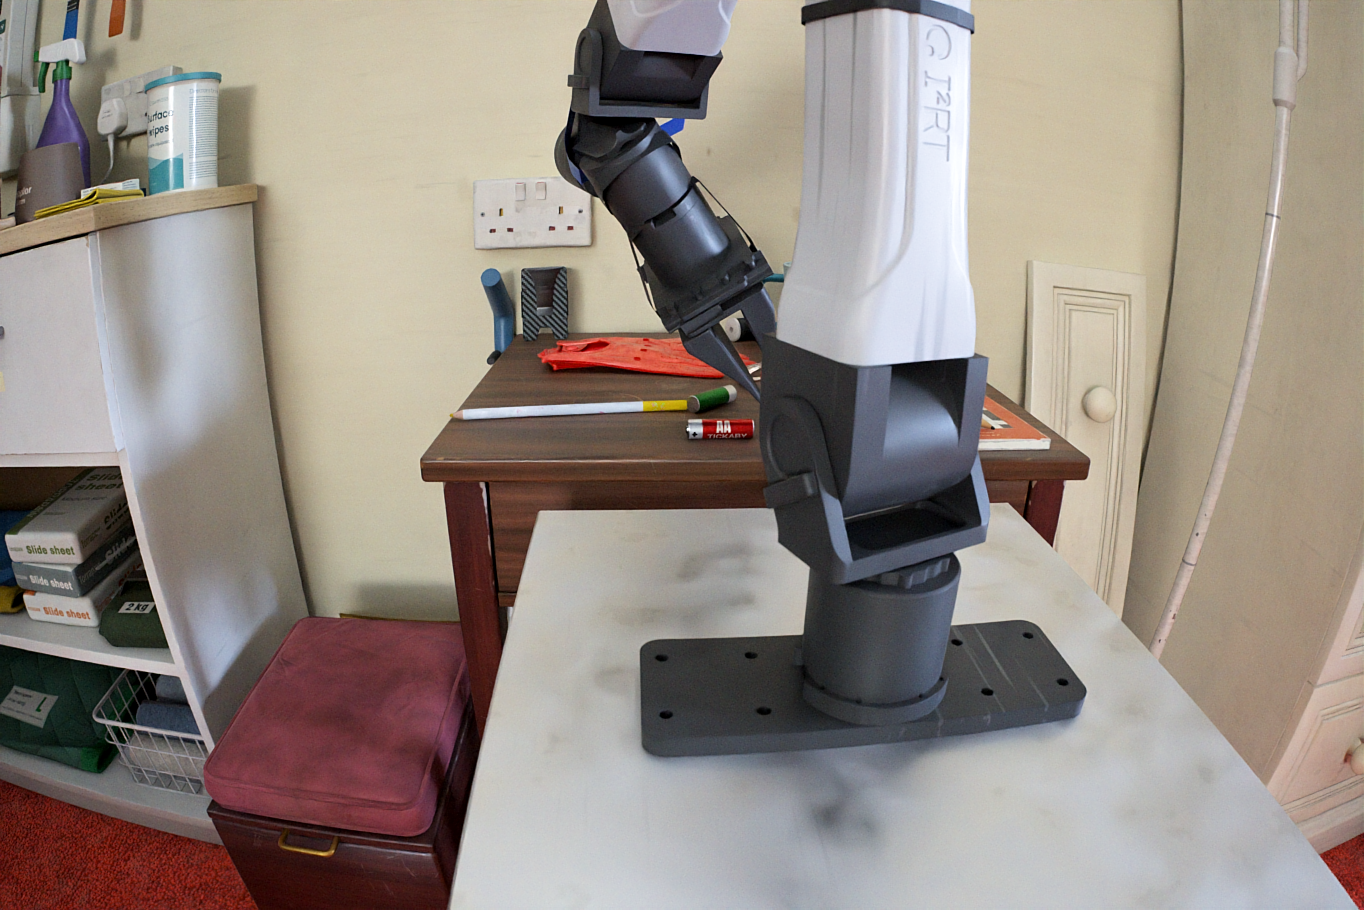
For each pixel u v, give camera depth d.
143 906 0.723
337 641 0.868
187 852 0.836
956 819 0.256
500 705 0.319
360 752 0.693
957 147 0.250
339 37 0.815
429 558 1.086
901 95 0.233
